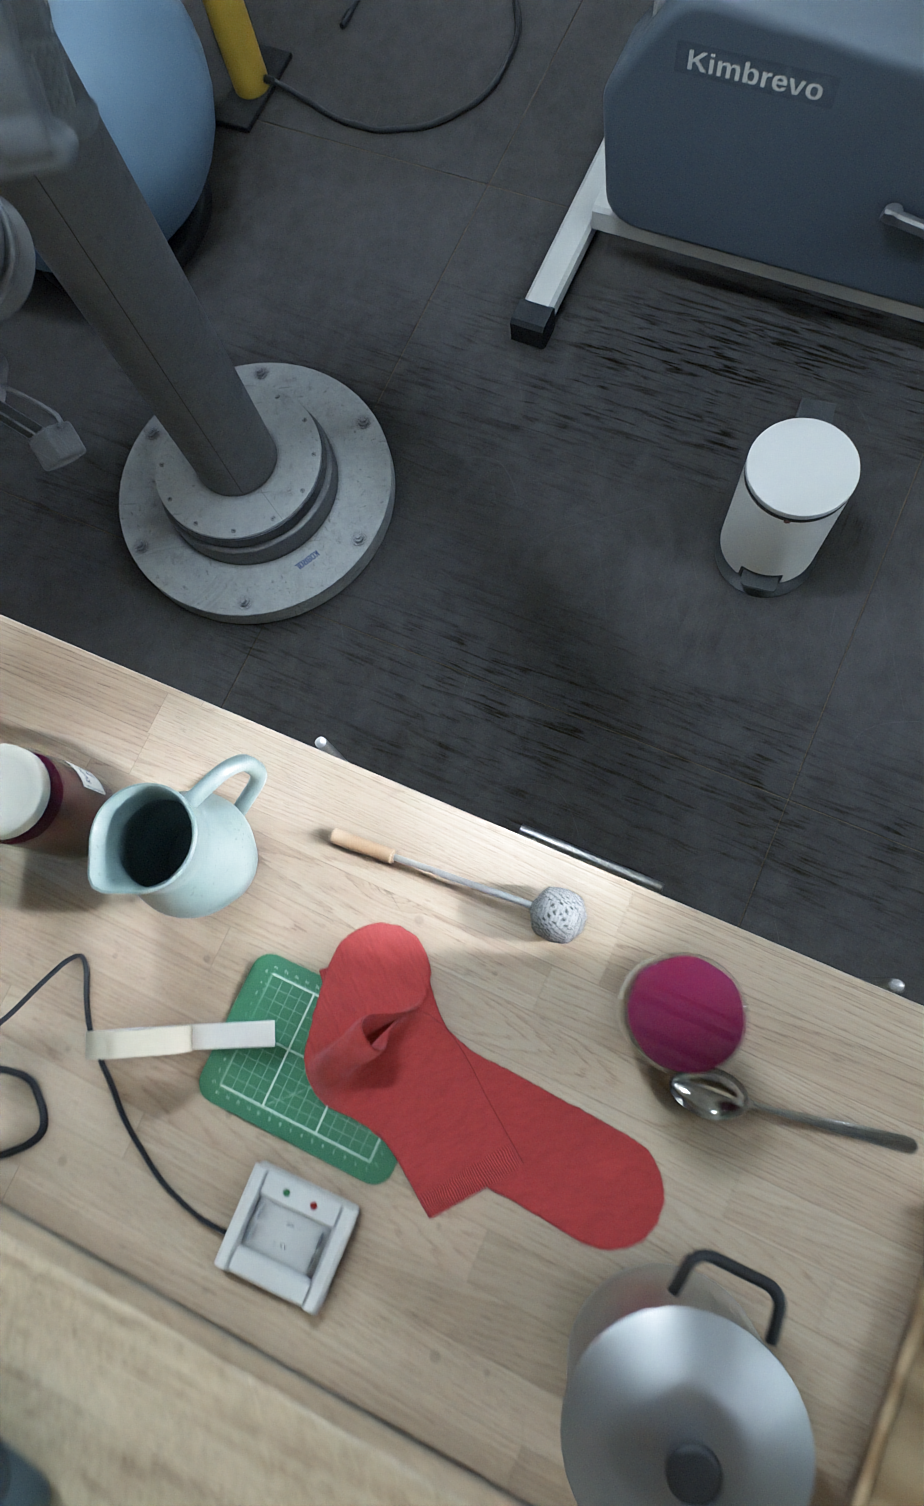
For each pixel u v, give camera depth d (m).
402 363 1.955
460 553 1.843
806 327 1.872
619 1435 0.607
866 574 1.744
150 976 0.848
